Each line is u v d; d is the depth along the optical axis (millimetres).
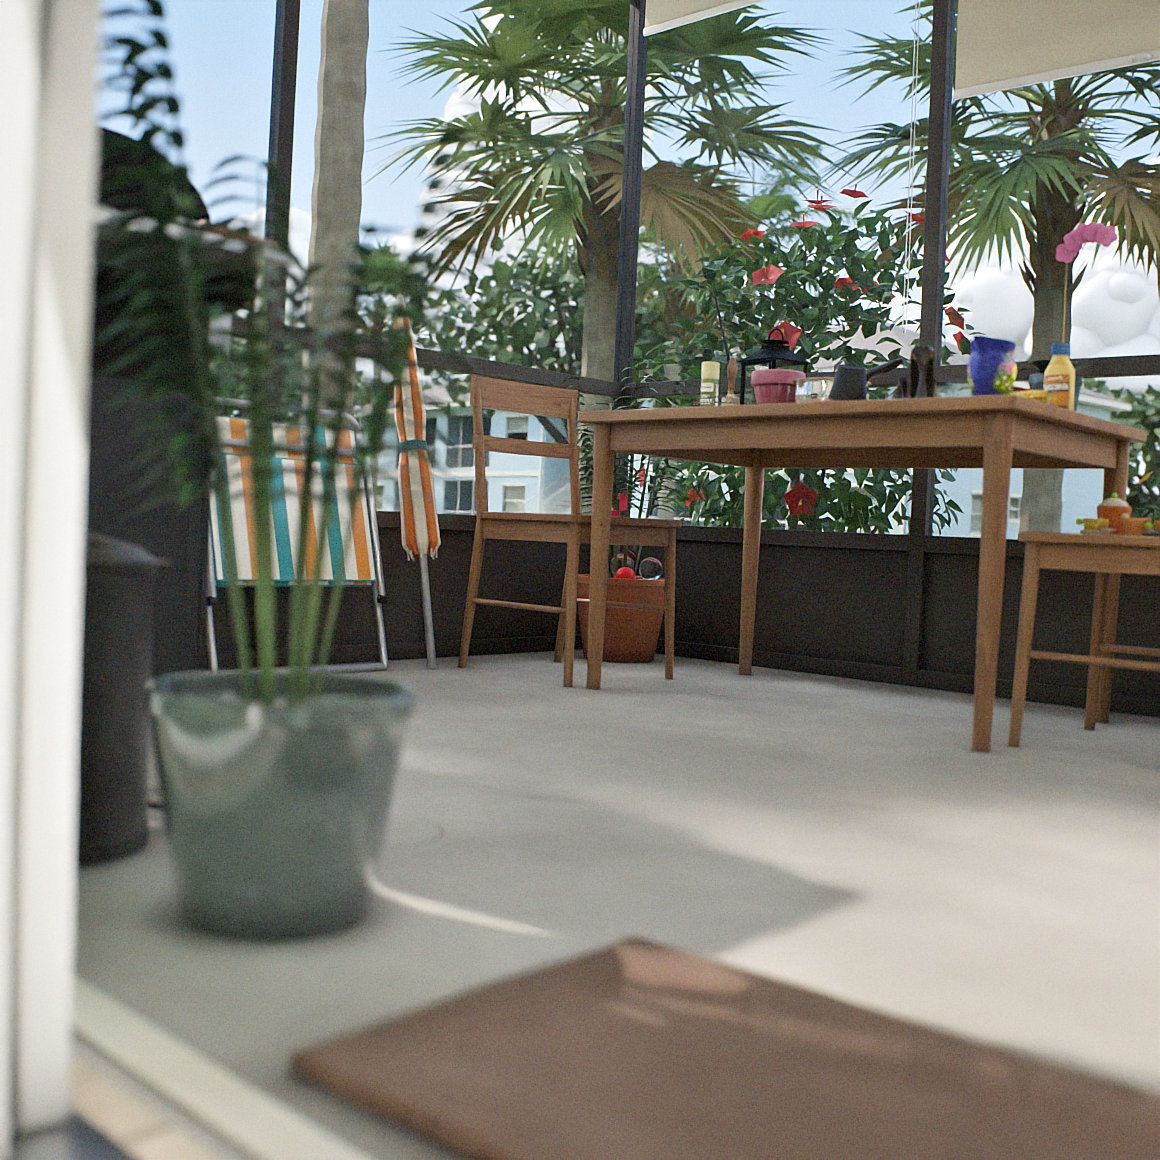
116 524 2148
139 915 1274
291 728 1169
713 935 1303
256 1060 946
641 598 3955
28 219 789
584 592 4003
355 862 1246
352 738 1207
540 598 4247
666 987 1109
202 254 1992
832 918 1378
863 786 2137
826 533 3887
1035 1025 1083
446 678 3380
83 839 1437
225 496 1239
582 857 1594
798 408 2808
